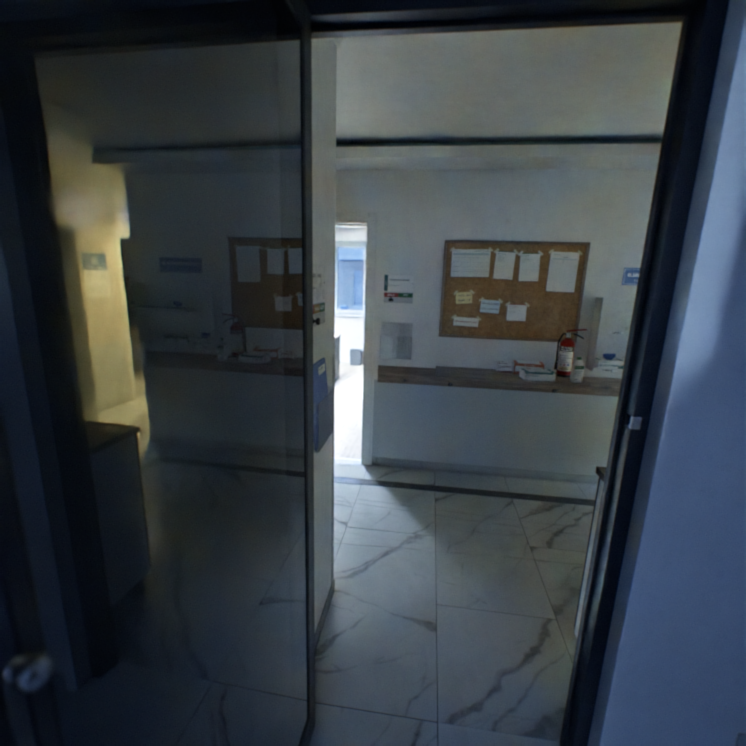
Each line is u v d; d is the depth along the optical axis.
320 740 1.504
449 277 3.308
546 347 3.336
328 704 1.634
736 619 1.168
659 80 1.969
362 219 3.294
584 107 2.289
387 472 3.629
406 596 2.205
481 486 3.428
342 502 3.118
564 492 3.369
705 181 0.967
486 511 3.053
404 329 3.608
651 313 1.084
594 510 1.761
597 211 3.069
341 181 3.265
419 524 2.864
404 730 1.546
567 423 3.448
